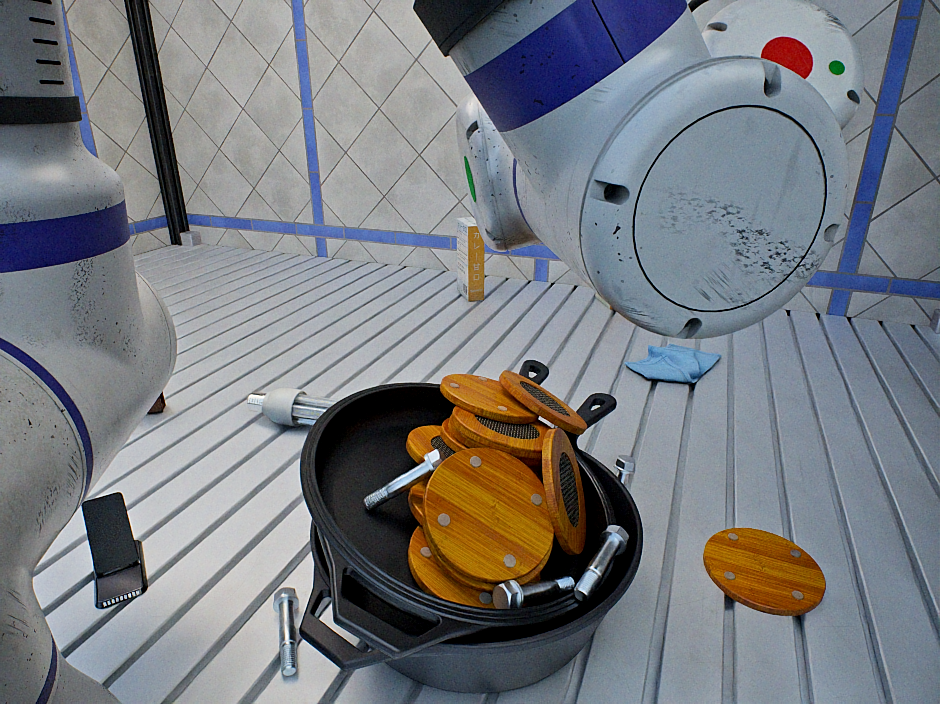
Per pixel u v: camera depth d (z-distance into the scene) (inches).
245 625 18.52
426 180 52.64
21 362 11.95
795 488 24.76
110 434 14.24
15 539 10.41
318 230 59.16
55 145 13.06
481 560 15.79
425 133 51.04
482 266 46.19
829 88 12.70
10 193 11.87
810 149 7.63
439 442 20.18
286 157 57.41
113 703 13.72
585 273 8.69
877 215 40.50
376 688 16.54
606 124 7.79
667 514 23.34
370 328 41.91
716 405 31.40
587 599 15.52
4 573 10.10
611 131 7.52
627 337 40.13
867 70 37.73
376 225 56.36
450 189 52.08
